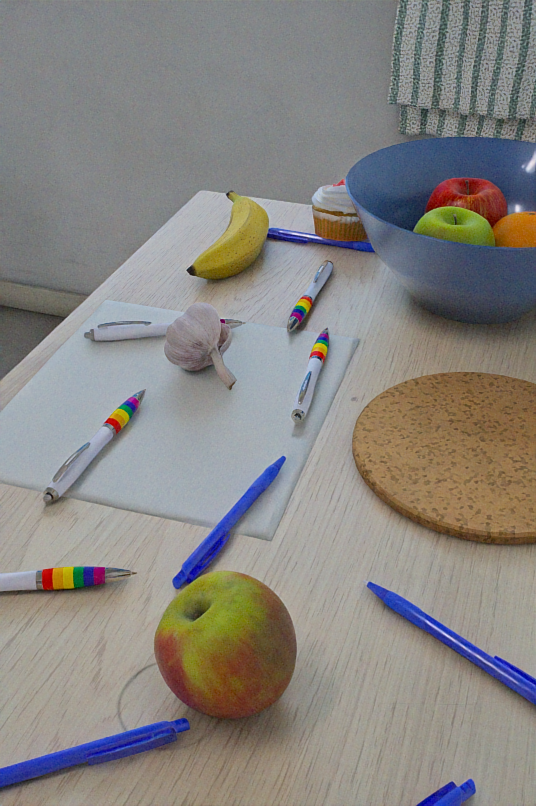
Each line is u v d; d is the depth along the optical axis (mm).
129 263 917
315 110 1819
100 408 714
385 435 670
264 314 834
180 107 1911
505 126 1678
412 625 538
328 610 547
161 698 497
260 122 1871
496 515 600
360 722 484
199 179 1989
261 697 458
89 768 463
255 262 918
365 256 929
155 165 2006
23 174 2134
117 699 496
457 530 592
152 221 2088
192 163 1973
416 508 606
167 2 1799
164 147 1975
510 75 1590
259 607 462
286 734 478
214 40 1809
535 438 667
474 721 485
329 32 1727
